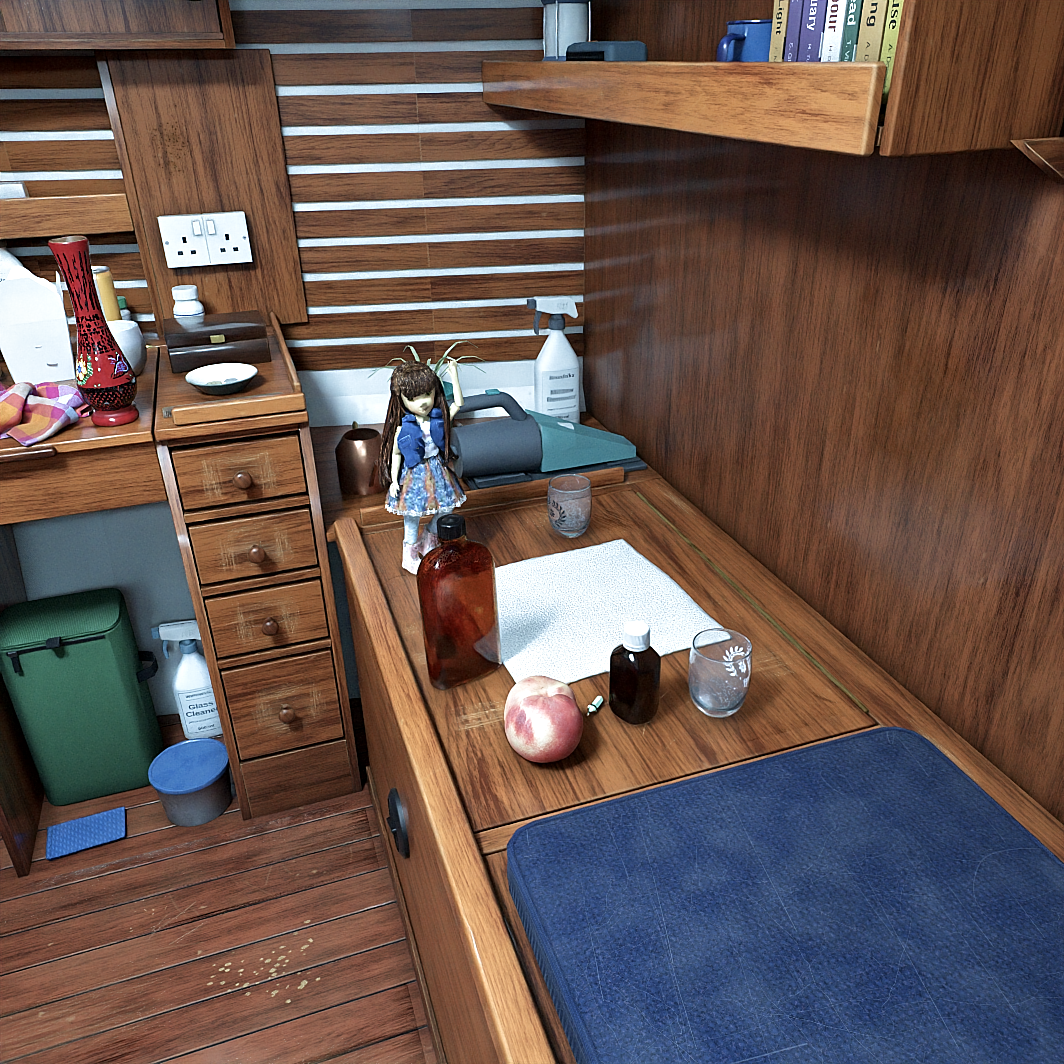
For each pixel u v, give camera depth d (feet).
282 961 4.536
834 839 2.611
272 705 5.074
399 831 3.879
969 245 2.857
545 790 3.039
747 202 3.983
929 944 2.295
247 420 4.275
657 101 3.338
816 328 3.666
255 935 4.673
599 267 5.653
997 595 2.992
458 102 5.347
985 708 3.133
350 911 4.790
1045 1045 2.066
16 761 5.179
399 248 5.695
